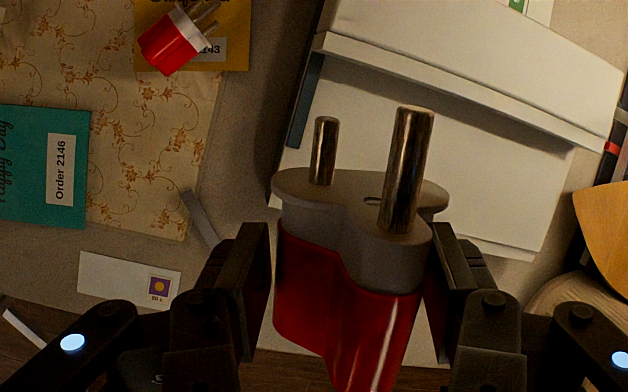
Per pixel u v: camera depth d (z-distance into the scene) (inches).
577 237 21.93
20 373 2.84
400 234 4.20
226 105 17.24
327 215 4.81
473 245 4.82
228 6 16.05
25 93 15.53
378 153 16.99
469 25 14.32
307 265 5.06
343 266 4.59
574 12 18.61
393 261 4.08
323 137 4.95
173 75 16.50
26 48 15.05
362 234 4.19
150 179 17.45
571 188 21.25
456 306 3.86
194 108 17.00
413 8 13.85
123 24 15.59
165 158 17.33
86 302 18.41
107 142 16.73
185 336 3.32
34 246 17.31
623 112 16.25
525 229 19.23
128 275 18.38
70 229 17.42
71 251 17.68
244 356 4.29
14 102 15.53
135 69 16.08
